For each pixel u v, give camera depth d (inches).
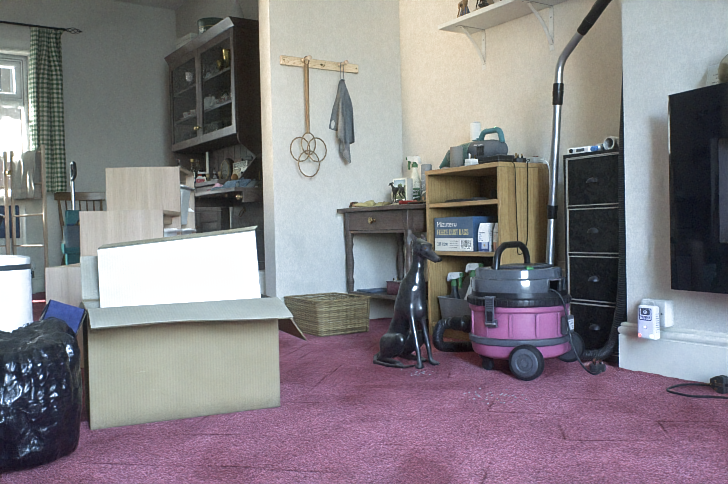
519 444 64.33
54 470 60.21
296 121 144.50
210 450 64.71
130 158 267.42
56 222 253.37
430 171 128.93
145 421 74.35
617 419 71.74
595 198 101.84
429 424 71.54
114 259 83.29
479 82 138.00
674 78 88.94
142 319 69.55
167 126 275.06
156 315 70.90
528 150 128.08
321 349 117.90
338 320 132.52
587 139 117.34
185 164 248.41
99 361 72.54
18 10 246.62
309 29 146.11
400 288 102.34
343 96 148.21
